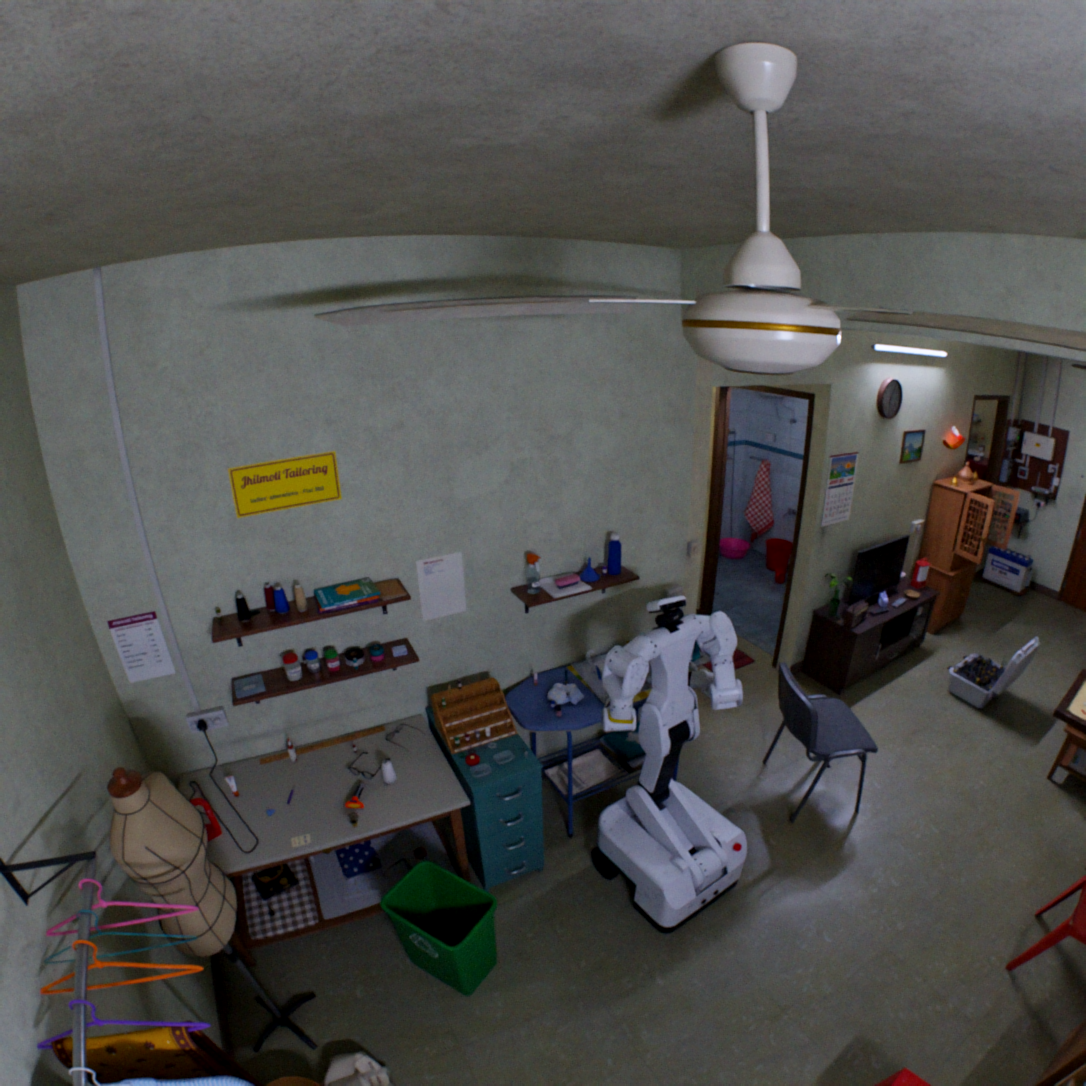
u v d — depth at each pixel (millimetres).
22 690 1226
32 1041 640
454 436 2367
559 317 2383
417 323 2133
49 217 874
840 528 3834
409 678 2668
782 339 616
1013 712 3415
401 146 951
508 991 2057
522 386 2423
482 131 902
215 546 2069
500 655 2858
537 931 2346
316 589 2296
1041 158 633
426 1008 1971
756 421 6065
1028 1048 1327
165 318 1709
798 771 3212
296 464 2113
